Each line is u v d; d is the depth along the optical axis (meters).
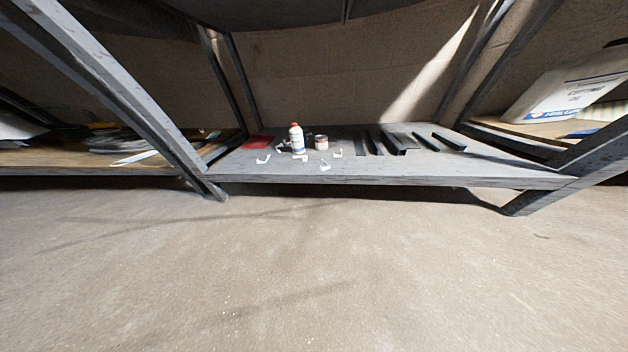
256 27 0.737
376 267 0.489
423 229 0.589
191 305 0.459
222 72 0.980
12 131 0.916
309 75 0.980
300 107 1.116
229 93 1.032
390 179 0.571
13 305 0.550
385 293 0.437
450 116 1.057
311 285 0.460
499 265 0.496
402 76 0.935
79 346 0.448
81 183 1.045
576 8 0.800
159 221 0.726
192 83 1.101
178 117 1.286
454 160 0.611
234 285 0.480
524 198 0.588
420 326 0.392
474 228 0.590
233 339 0.397
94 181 1.055
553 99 0.766
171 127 0.551
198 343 0.403
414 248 0.532
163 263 0.565
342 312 0.411
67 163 0.802
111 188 0.979
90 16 0.683
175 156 0.699
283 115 1.167
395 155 0.679
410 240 0.556
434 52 0.865
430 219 0.625
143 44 1.011
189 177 0.762
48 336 0.477
